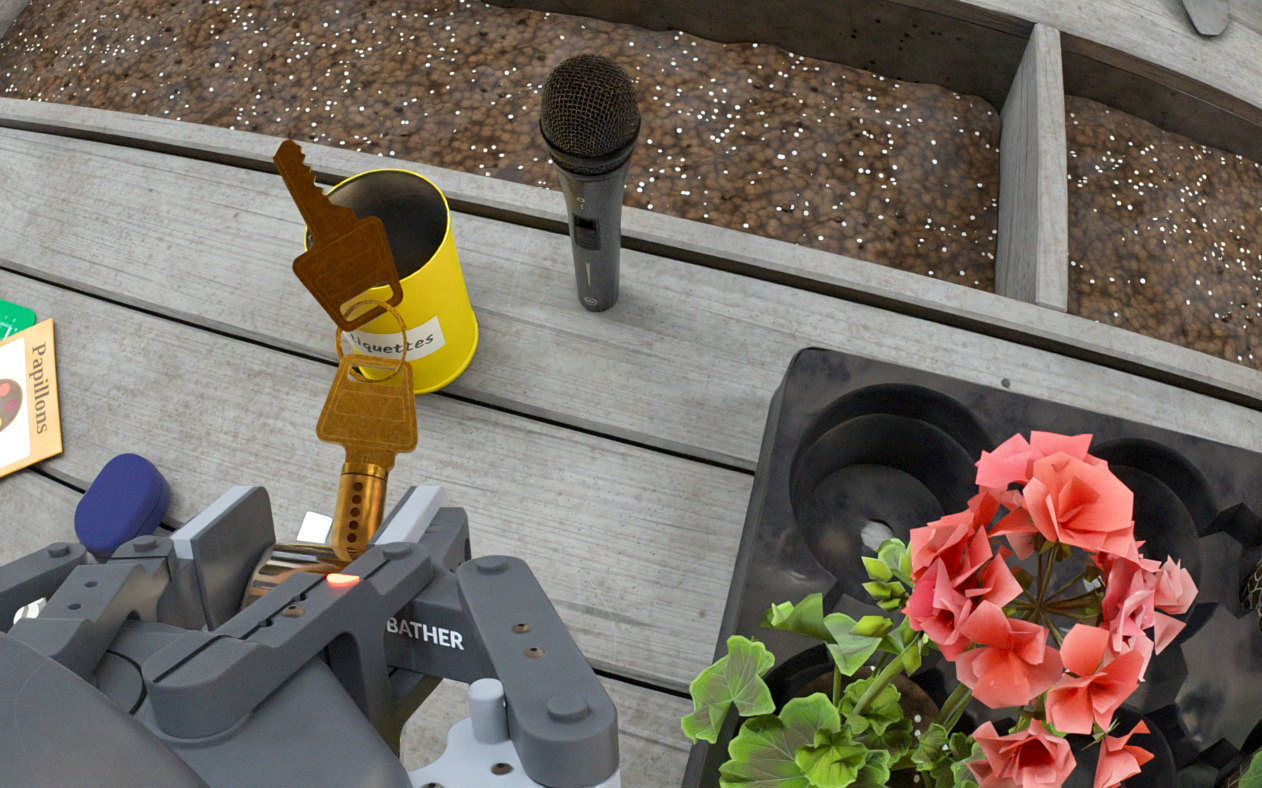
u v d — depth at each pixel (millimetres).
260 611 129
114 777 69
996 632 217
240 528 193
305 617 127
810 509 510
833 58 800
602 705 113
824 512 506
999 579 224
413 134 776
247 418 540
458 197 605
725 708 334
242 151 628
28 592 147
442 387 547
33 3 904
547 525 508
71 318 577
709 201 727
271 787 96
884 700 329
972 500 239
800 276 575
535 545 503
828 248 706
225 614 182
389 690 147
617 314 573
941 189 736
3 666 71
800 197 728
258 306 579
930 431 490
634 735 453
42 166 648
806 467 486
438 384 544
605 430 539
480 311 575
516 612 140
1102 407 538
